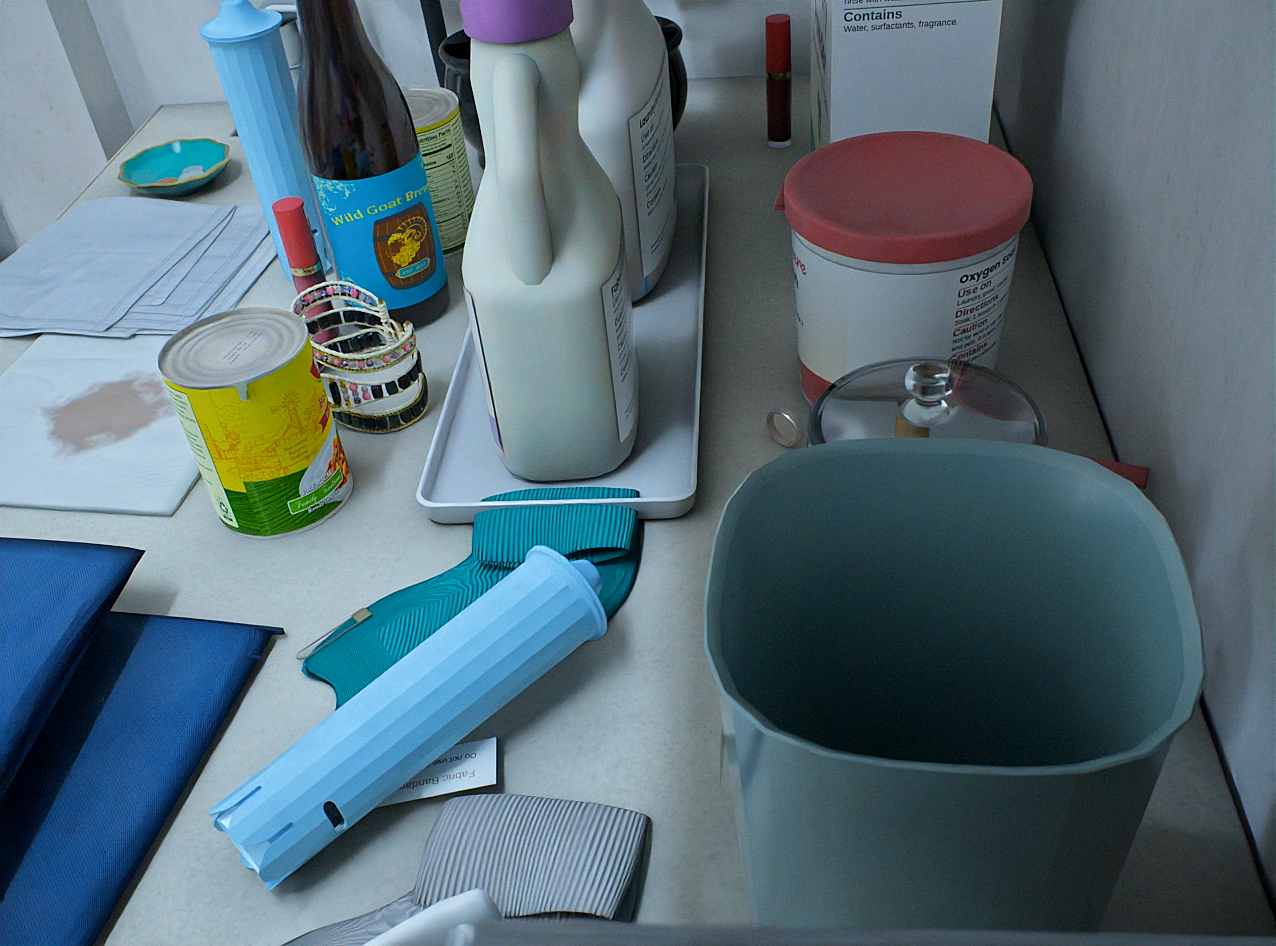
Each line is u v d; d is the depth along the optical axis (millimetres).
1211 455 528
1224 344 511
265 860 476
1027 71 902
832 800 340
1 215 1235
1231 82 499
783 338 781
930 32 716
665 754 537
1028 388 720
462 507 653
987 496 428
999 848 342
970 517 435
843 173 665
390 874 502
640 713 556
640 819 505
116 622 614
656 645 587
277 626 618
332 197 759
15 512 706
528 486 681
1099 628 425
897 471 427
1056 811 329
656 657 581
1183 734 524
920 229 612
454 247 896
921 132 692
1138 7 625
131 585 650
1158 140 595
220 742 563
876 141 692
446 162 857
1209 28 523
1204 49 529
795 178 661
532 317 608
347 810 494
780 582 446
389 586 634
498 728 556
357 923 483
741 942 202
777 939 202
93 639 606
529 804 510
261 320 654
